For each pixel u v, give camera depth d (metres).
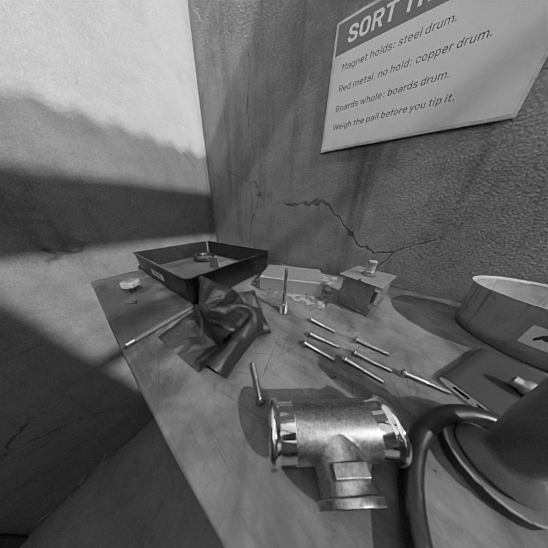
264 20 0.339
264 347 0.205
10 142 0.270
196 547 0.423
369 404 0.111
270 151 0.455
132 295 0.327
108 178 0.401
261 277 0.351
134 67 0.379
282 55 0.347
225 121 0.505
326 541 0.076
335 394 0.149
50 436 0.420
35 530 0.427
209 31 0.421
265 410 0.136
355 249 0.419
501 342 0.195
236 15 0.367
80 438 0.485
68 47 0.291
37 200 0.314
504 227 0.255
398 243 0.357
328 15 0.279
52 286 0.364
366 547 0.075
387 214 0.349
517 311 0.178
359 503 0.068
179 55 0.449
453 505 0.086
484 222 0.266
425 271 0.345
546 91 0.189
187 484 0.537
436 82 0.237
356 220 0.392
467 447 0.099
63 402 0.430
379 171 0.329
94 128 0.354
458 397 0.145
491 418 0.110
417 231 0.328
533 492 0.077
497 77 0.204
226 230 0.713
